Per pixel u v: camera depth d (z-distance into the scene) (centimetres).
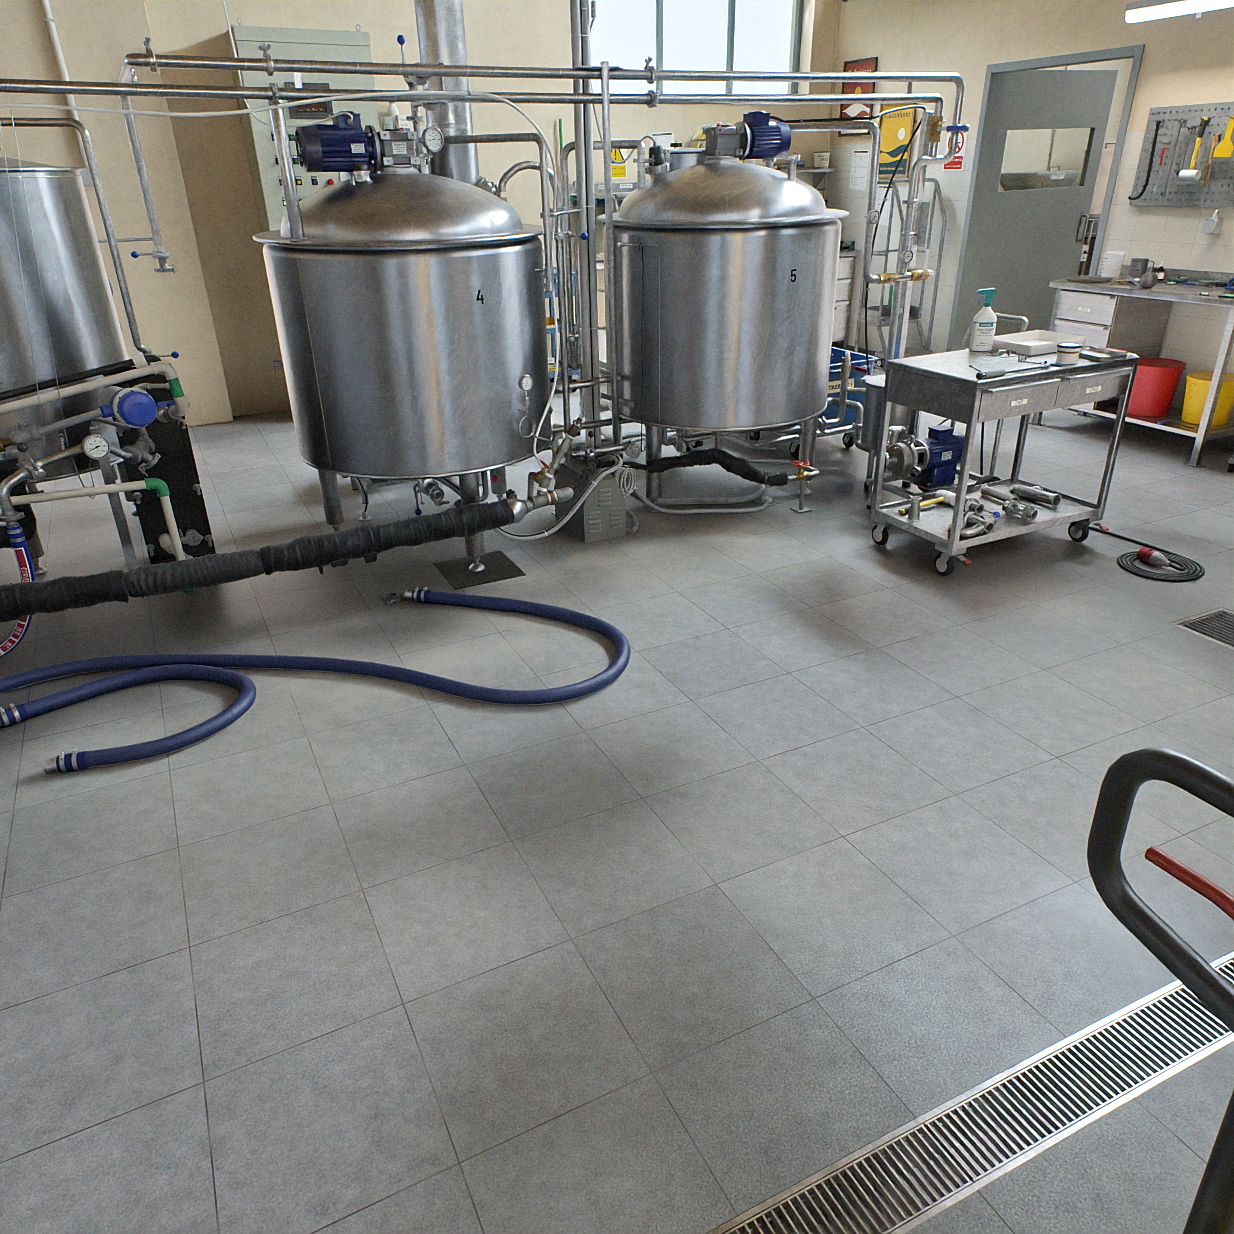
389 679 333.3
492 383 387.9
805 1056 192.7
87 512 503.1
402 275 357.0
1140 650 345.2
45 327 395.6
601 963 215.4
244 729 307.6
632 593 398.2
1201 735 295.2
